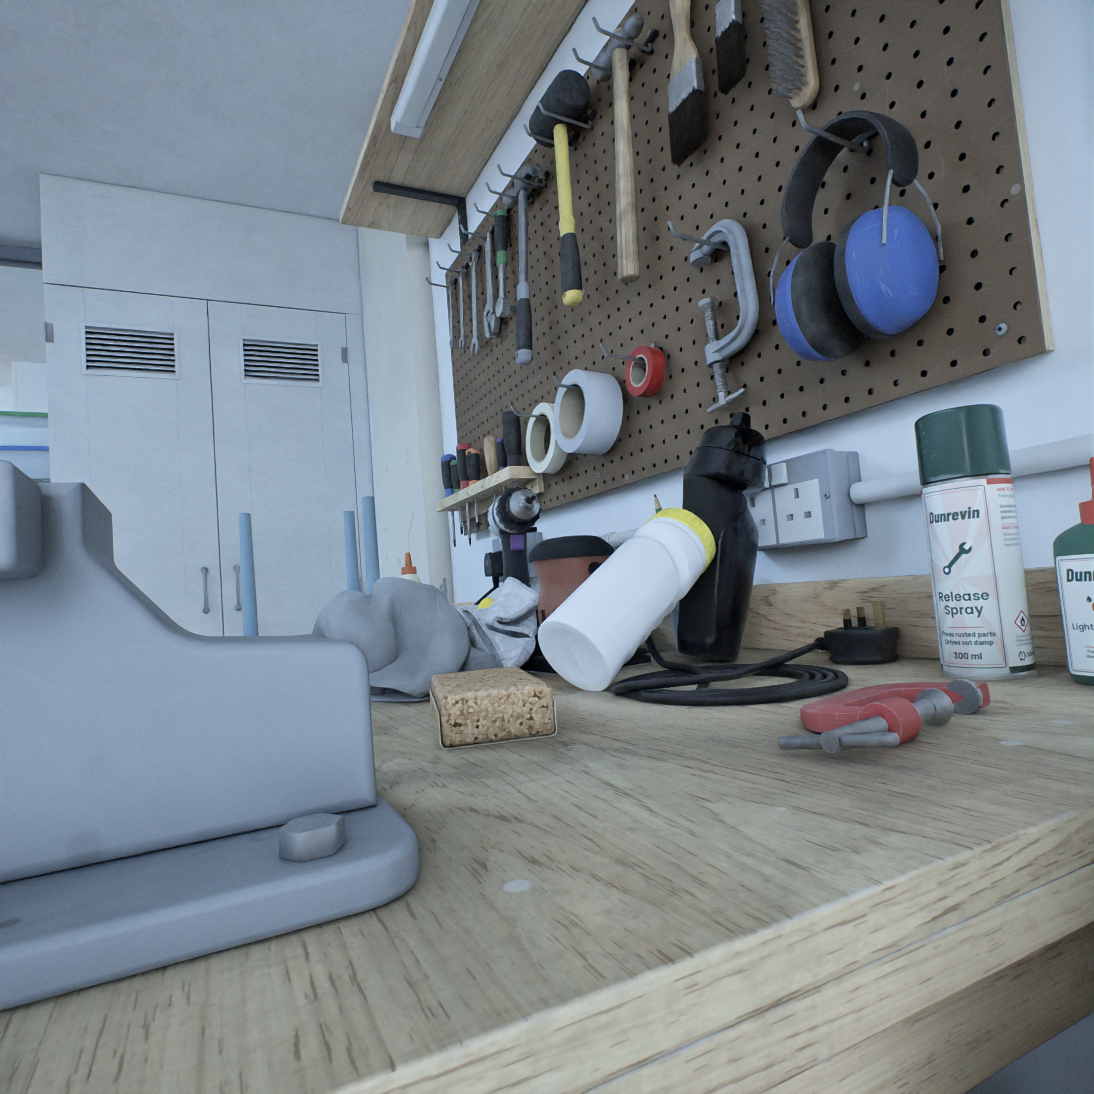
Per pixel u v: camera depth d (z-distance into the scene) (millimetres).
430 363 1771
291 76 1825
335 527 2409
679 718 416
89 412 2121
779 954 163
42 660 196
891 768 280
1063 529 504
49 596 198
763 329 725
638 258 877
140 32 1651
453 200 1535
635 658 696
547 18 1079
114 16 1602
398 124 1250
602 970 150
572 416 1022
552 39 1121
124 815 201
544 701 391
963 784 254
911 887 184
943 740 317
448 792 297
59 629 199
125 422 2160
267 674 221
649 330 905
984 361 524
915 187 567
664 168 867
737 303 758
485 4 1044
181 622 2176
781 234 697
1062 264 498
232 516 2269
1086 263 484
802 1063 164
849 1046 171
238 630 2245
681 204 836
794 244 624
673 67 799
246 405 2320
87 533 210
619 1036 143
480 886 199
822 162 612
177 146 2059
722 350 751
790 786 268
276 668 223
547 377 1174
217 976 161
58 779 195
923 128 559
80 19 1603
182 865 194
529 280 1217
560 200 1004
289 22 1657
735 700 441
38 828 192
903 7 570
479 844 232
